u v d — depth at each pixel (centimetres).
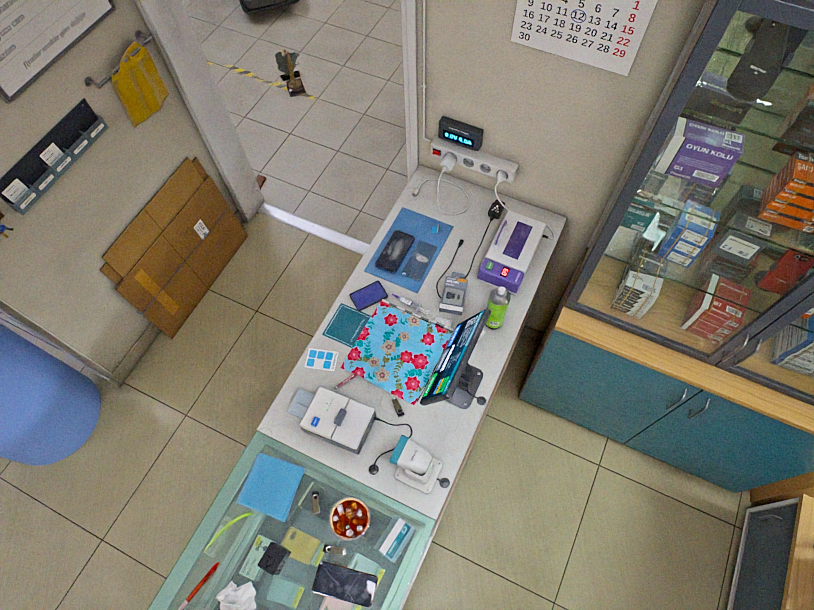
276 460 143.4
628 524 224.5
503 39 134.5
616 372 180.0
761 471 193.9
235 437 242.2
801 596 170.3
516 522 225.2
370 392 152.2
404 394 151.6
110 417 246.7
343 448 143.5
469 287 167.2
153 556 220.2
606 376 185.6
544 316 240.4
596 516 226.0
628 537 222.2
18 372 196.8
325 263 283.1
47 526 225.6
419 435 146.6
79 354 222.1
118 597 213.5
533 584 214.7
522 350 260.2
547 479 233.0
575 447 239.0
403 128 325.8
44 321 200.0
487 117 158.3
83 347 223.2
